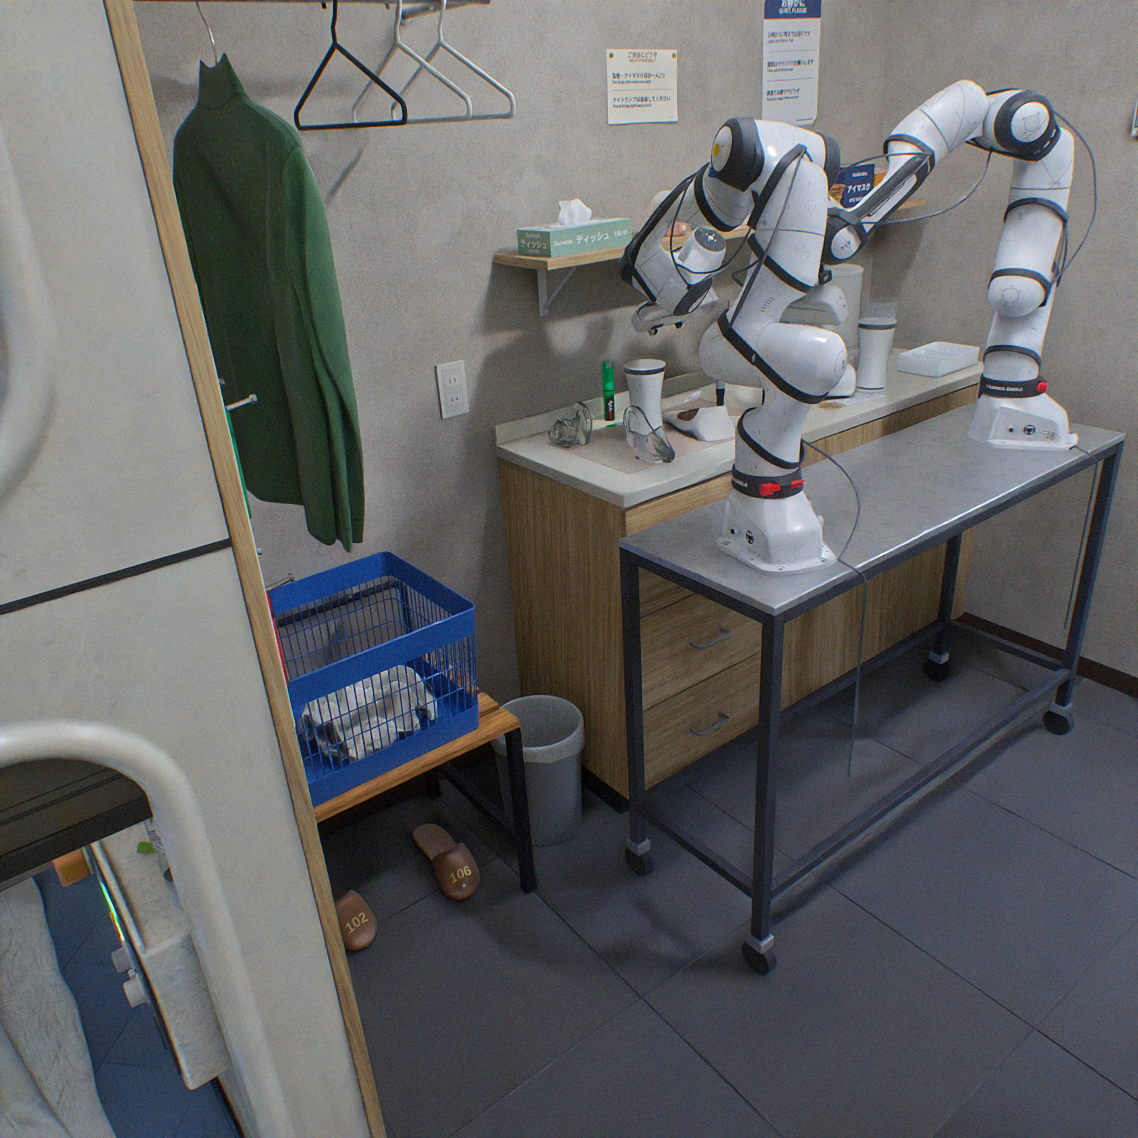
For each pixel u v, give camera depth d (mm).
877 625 2590
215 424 778
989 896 1963
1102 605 2560
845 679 2367
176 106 1578
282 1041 1041
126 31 655
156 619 804
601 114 2081
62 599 753
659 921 1956
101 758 800
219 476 794
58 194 665
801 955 1857
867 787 2296
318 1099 1103
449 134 1883
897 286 2763
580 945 1912
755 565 1586
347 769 1679
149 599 795
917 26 2482
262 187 1357
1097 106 2200
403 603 1997
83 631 771
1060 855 2055
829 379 1477
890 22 2535
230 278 1560
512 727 1862
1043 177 1843
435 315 1991
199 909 907
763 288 1493
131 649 800
